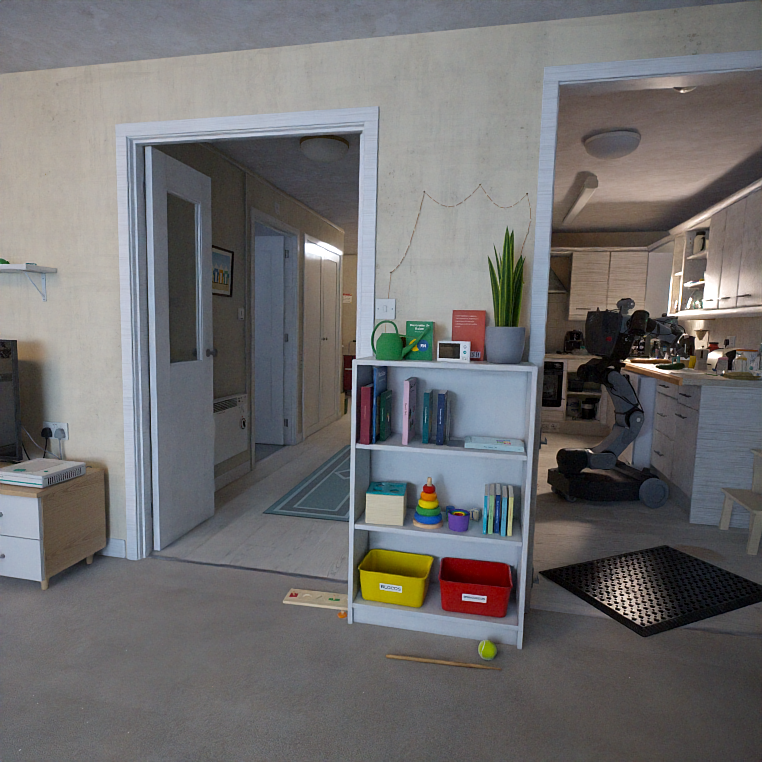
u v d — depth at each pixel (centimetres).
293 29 210.0
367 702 168.0
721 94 258.4
